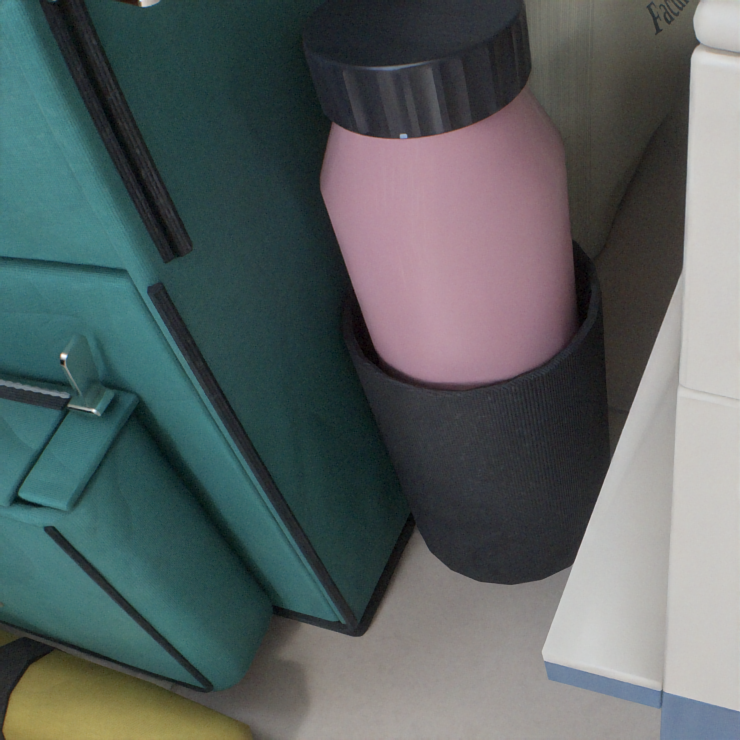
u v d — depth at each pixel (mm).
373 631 384
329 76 195
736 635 185
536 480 317
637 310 462
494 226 228
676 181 509
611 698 368
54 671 331
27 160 172
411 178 216
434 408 276
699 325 113
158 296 203
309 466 300
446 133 210
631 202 501
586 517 359
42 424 245
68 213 186
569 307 280
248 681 375
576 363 283
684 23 417
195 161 202
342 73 192
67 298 216
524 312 260
